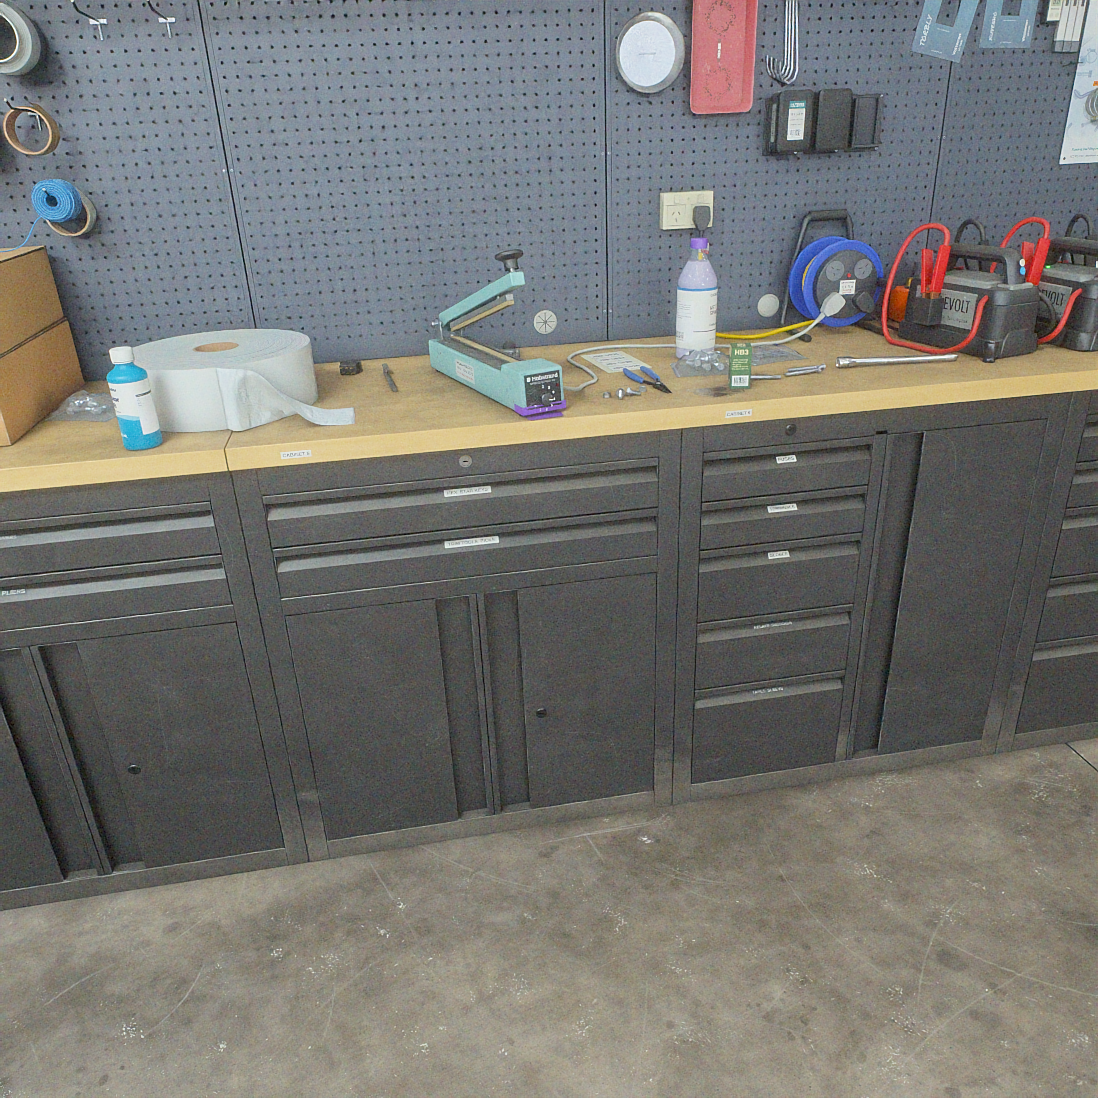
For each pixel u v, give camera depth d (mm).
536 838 1924
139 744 1696
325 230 1907
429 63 1812
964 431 1736
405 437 1525
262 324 1963
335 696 1729
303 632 1660
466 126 1872
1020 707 2073
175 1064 1482
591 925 1708
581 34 1840
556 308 2064
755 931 1681
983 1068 1423
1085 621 1996
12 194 1777
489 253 1986
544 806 1937
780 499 1725
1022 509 1838
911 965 1600
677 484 1672
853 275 1998
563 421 1564
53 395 1740
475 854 1888
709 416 1610
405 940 1693
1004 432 1753
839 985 1569
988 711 2056
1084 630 2006
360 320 1996
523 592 1709
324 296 1962
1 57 1663
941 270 1881
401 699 1759
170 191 1824
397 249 1948
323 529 1584
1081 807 1946
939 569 1863
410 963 1645
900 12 1932
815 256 2060
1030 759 2096
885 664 1973
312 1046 1502
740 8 1863
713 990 1570
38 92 1715
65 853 1794
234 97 1776
